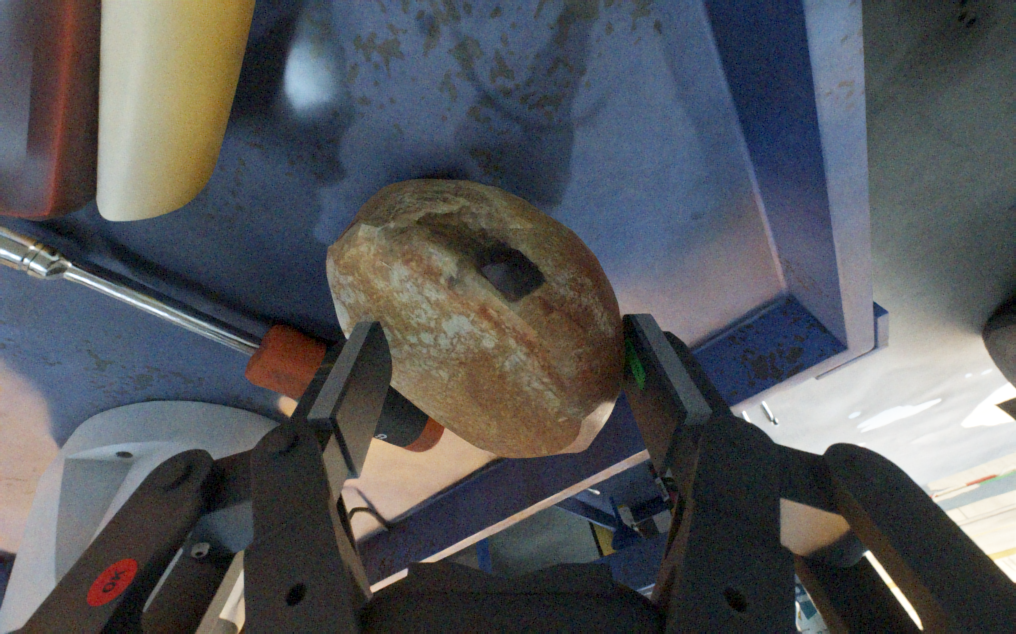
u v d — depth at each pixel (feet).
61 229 0.414
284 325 0.530
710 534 0.164
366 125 0.394
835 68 0.303
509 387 0.299
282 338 0.505
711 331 0.721
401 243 0.270
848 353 0.602
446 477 0.947
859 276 0.480
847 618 0.199
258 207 0.432
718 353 0.725
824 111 0.326
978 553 0.166
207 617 0.218
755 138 0.445
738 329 0.722
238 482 0.233
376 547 1.081
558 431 0.305
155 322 0.512
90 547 0.190
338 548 0.168
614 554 2.187
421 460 0.871
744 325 0.718
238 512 0.225
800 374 0.624
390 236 0.279
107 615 0.165
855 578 0.213
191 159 0.273
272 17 0.327
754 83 0.381
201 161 0.283
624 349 0.314
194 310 0.468
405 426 0.596
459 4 0.341
